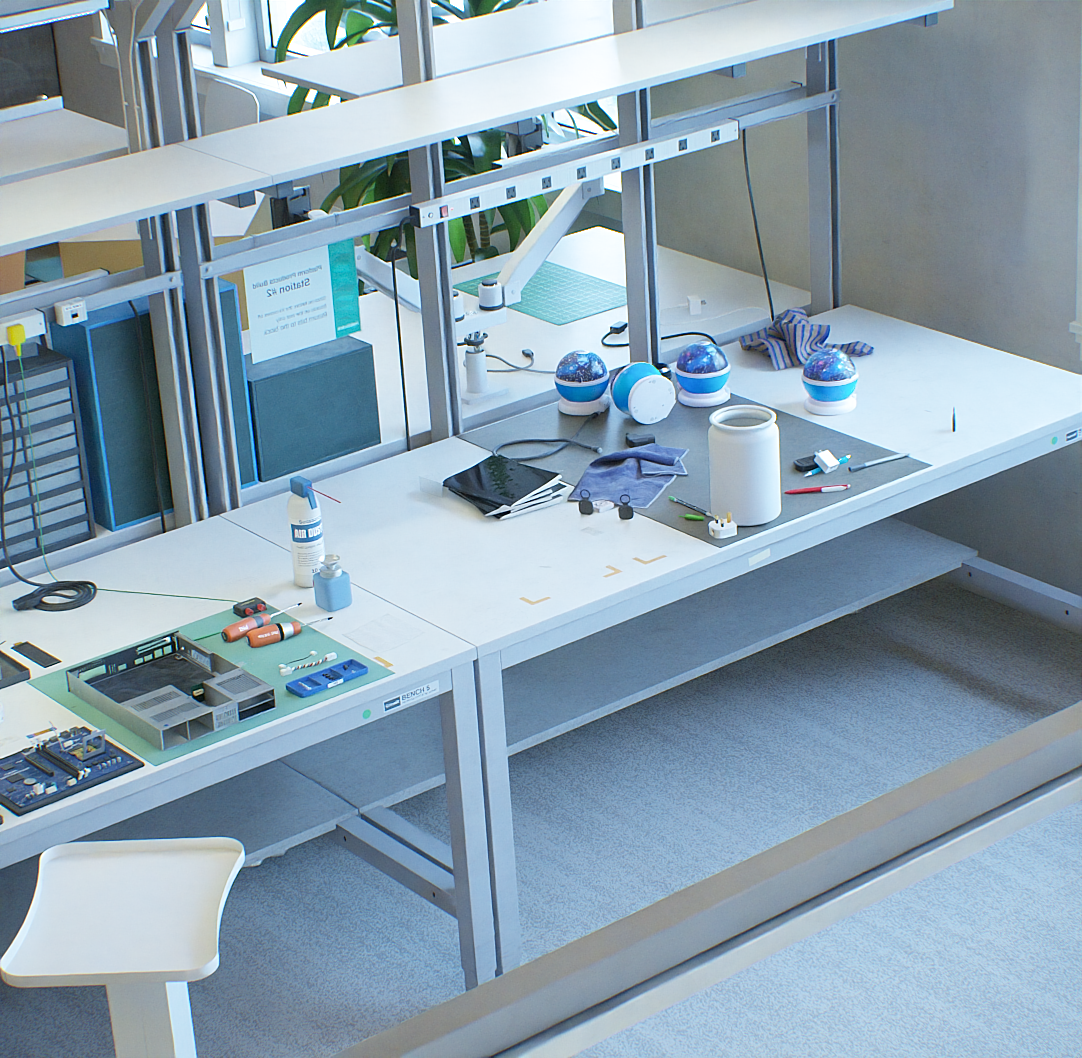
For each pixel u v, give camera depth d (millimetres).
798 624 6381
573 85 5712
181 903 4346
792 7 6244
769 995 5487
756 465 5519
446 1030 1706
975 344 6485
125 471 5723
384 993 5575
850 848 1893
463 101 5645
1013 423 6012
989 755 1990
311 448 6006
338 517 5751
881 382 6290
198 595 5430
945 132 6741
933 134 6775
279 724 4904
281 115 9119
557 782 6346
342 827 5659
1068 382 6221
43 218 5047
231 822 5677
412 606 5324
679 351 6594
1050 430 6006
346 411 6036
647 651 6297
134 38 5349
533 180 6012
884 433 6003
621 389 6111
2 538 5350
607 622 5347
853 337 6579
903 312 7050
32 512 5621
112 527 5744
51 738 4864
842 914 1892
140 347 5631
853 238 7116
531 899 5877
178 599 5418
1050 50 6394
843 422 6077
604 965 1773
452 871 5482
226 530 5722
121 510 5745
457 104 5626
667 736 6521
